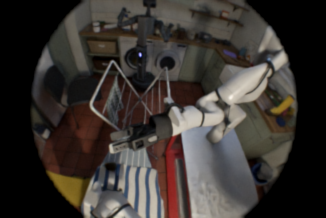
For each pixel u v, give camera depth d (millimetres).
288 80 1232
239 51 2009
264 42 301
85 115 1764
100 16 2014
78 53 1968
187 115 337
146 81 2170
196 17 2136
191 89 2570
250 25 1839
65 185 665
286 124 1020
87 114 1781
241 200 588
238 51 2148
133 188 563
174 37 2008
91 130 1626
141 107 2037
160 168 1451
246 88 326
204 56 2174
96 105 1919
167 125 307
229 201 583
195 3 1943
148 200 538
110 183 558
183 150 758
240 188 635
